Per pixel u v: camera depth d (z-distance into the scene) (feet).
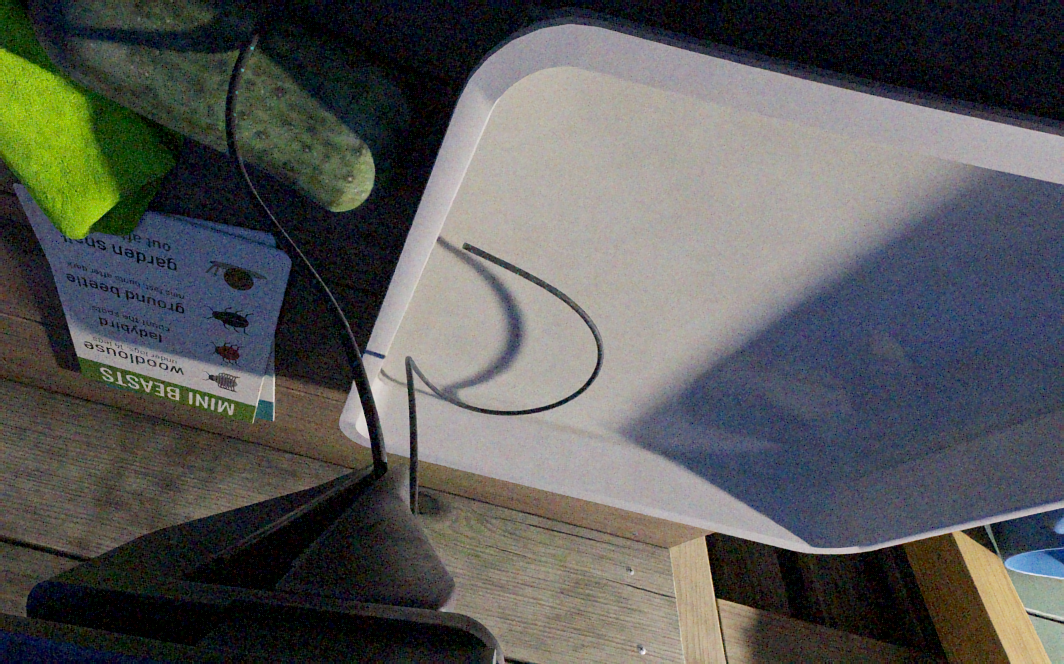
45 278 1.232
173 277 1.118
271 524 0.309
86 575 0.243
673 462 1.273
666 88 0.512
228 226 0.992
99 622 0.230
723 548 2.196
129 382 1.525
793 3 0.590
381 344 0.915
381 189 0.693
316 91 0.617
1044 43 0.589
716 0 0.597
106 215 0.988
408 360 0.963
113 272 1.140
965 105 0.609
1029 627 1.777
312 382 1.388
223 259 1.048
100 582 0.234
